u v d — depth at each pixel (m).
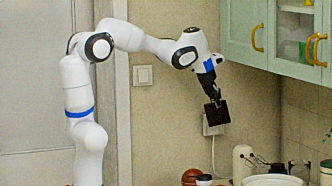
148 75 3.787
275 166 3.595
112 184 3.878
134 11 3.733
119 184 3.812
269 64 3.400
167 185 3.902
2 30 3.856
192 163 3.927
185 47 3.571
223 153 3.970
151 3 3.753
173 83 3.840
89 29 3.968
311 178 3.798
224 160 3.977
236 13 3.642
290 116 3.930
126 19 3.712
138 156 3.836
